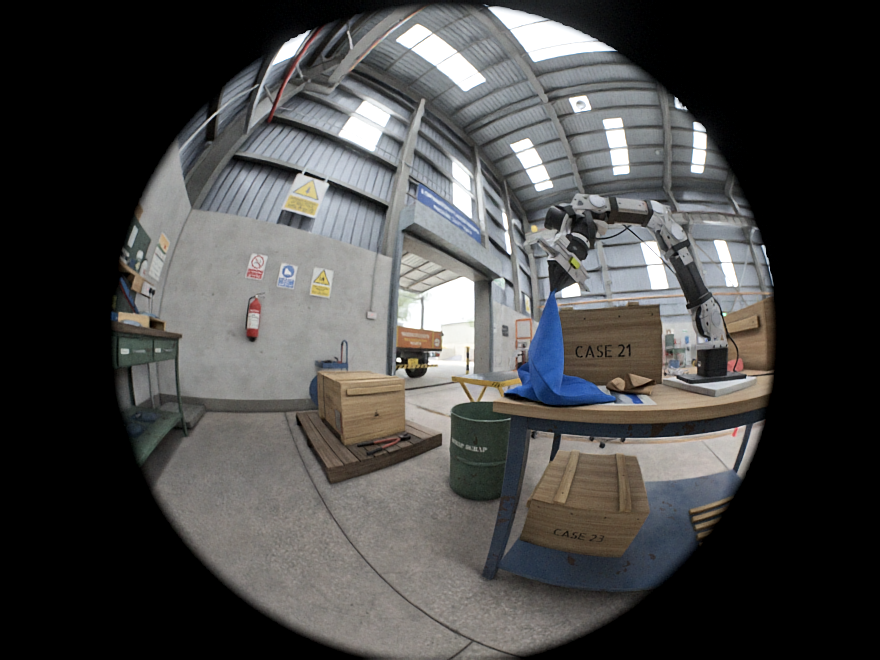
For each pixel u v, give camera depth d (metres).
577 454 0.644
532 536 0.403
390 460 1.190
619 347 0.429
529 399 0.387
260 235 1.610
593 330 0.486
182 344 0.868
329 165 2.569
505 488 0.374
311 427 1.369
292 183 2.116
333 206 2.791
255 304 1.550
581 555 0.261
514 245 8.156
